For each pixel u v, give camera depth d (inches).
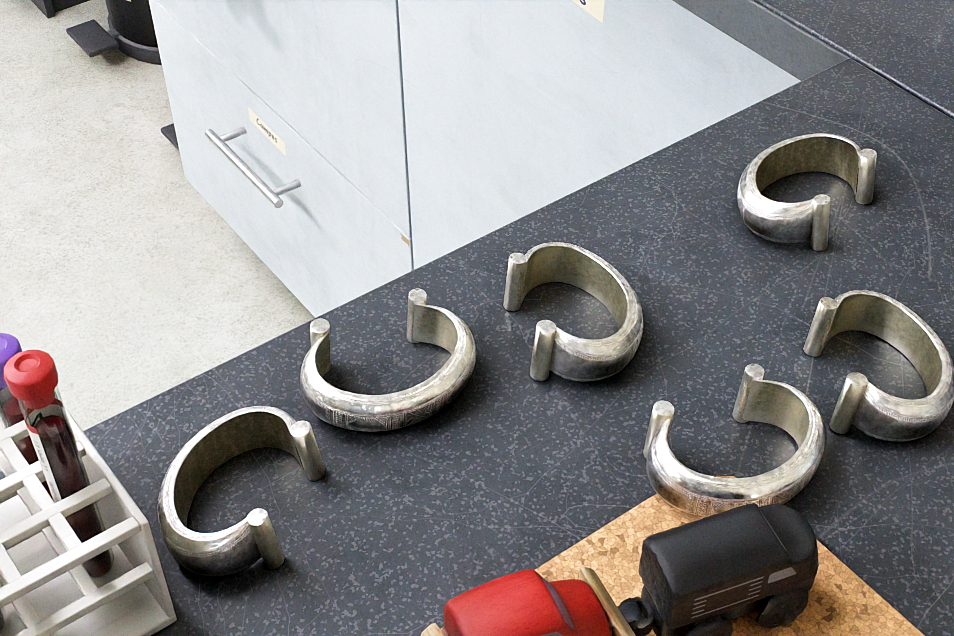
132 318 74.47
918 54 29.01
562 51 39.66
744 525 17.72
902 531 20.02
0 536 17.32
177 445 21.37
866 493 20.53
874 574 19.48
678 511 20.16
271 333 73.51
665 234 24.88
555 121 41.60
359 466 21.02
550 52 40.21
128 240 79.18
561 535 20.04
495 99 44.04
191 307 75.05
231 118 65.64
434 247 52.74
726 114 34.72
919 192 25.67
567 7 38.51
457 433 21.49
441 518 20.29
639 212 25.34
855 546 19.84
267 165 64.28
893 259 24.32
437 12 44.74
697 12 32.51
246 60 60.75
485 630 16.51
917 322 22.08
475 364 22.57
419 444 21.33
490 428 21.55
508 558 19.75
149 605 19.06
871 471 20.84
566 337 21.67
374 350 22.83
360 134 53.96
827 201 23.81
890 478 20.74
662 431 20.14
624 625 17.37
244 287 76.17
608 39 37.54
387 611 19.13
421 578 19.52
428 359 22.66
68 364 72.00
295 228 64.79
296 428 20.18
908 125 27.19
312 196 61.17
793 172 26.06
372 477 20.86
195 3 63.01
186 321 74.25
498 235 24.91
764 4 30.61
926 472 20.81
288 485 20.77
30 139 86.34
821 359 22.56
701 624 17.82
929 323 23.14
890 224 25.01
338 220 59.81
